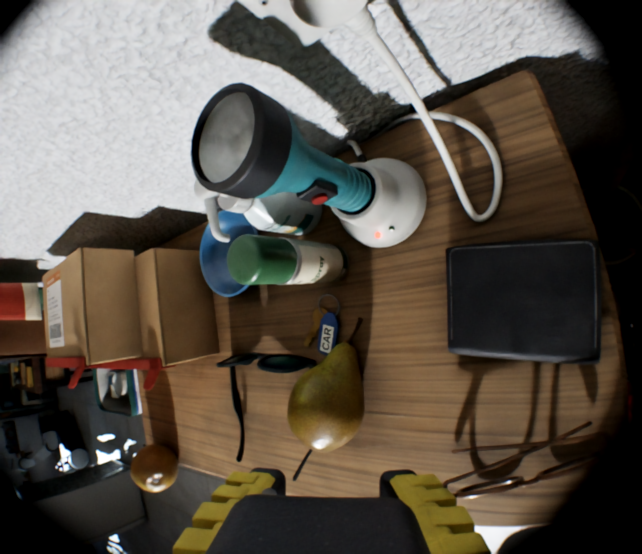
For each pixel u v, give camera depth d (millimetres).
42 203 369
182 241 542
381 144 331
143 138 290
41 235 464
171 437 546
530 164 249
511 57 255
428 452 288
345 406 280
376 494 316
